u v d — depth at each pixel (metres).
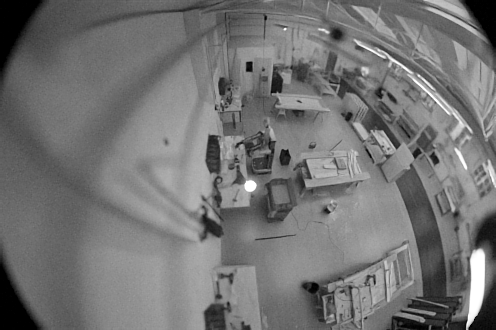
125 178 0.647
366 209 3.662
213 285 2.030
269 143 3.552
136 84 0.324
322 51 8.166
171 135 1.908
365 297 1.846
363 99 7.572
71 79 0.235
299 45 7.828
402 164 3.403
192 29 1.970
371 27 5.086
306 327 2.003
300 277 2.785
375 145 4.921
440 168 3.940
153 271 1.059
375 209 3.635
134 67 0.941
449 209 2.761
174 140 2.008
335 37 0.802
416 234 2.907
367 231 3.281
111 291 0.482
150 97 1.315
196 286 1.446
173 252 0.503
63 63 0.161
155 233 1.287
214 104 3.795
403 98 5.042
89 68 0.451
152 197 0.944
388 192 3.936
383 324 1.493
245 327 1.582
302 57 8.695
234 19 6.310
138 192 0.785
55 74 0.143
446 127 3.473
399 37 3.474
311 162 3.847
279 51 6.420
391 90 5.753
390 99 6.033
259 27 6.881
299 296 2.513
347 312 1.730
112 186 0.558
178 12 1.466
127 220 0.899
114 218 0.767
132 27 0.703
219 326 1.321
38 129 0.131
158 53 1.298
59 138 0.238
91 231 0.522
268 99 6.666
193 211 1.642
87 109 0.371
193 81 2.808
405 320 1.041
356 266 2.772
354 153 3.962
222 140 3.888
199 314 1.222
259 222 3.583
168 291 1.171
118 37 0.599
